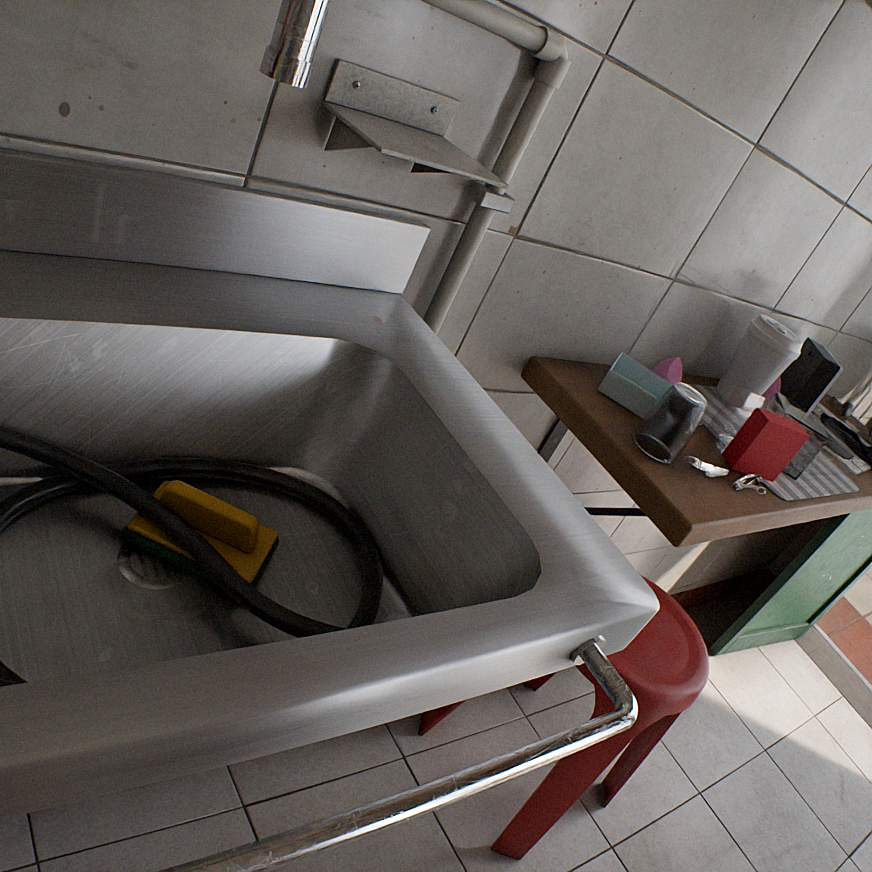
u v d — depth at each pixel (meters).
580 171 0.714
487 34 0.556
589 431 0.815
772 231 0.956
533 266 0.782
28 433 0.479
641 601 0.467
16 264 0.471
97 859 0.942
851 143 0.899
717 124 0.756
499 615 0.400
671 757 1.575
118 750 0.258
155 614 0.463
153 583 0.480
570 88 0.634
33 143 0.448
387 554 0.584
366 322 0.621
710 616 2.094
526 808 1.163
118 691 0.271
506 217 0.713
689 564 1.800
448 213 0.675
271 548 0.536
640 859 1.322
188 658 0.299
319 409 0.611
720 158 0.799
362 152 0.584
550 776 1.126
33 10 0.394
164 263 0.552
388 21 0.510
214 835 1.045
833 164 0.913
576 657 0.436
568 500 0.528
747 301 1.057
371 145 0.505
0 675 0.366
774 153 0.838
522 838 1.194
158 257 0.546
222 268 0.583
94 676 0.272
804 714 1.906
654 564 1.659
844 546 1.793
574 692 1.617
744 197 0.873
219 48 0.466
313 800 1.162
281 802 1.136
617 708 0.413
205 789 1.098
